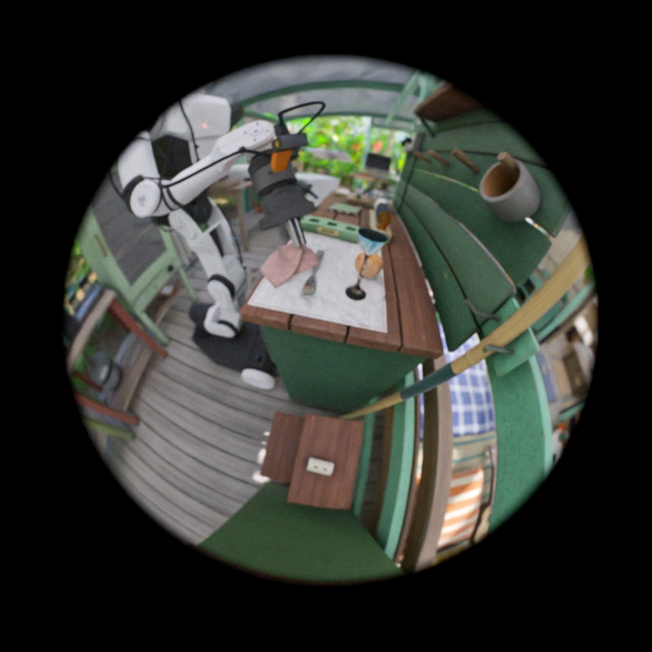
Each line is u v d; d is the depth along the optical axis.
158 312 1.000
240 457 0.748
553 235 0.080
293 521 0.313
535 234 0.108
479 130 0.136
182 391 0.885
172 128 0.124
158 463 0.519
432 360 0.539
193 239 0.460
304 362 0.495
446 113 0.198
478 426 0.591
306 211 0.309
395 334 0.329
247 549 0.121
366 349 0.384
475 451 0.515
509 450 0.116
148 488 0.355
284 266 0.396
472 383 0.746
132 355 0.790
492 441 0.533
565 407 0.816
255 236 2.146
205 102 0.125
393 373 0.466
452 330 0.309
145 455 0.506
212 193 1.306
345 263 0.447
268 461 0.594
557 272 0.077
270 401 0.982
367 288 0.397
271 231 2.264
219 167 0.210
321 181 1.415
